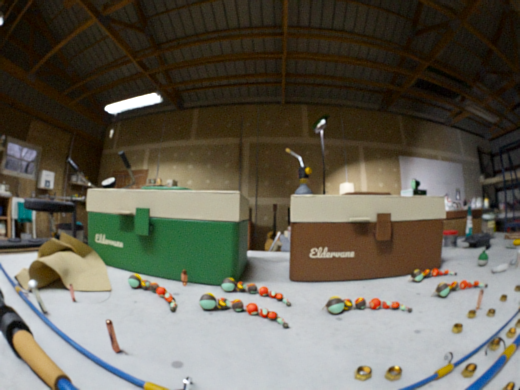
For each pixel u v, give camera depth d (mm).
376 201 341
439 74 2167
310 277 347
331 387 91
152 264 327
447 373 53
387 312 192
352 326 177
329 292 291
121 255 331
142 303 215
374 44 2009
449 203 2805
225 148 4036
